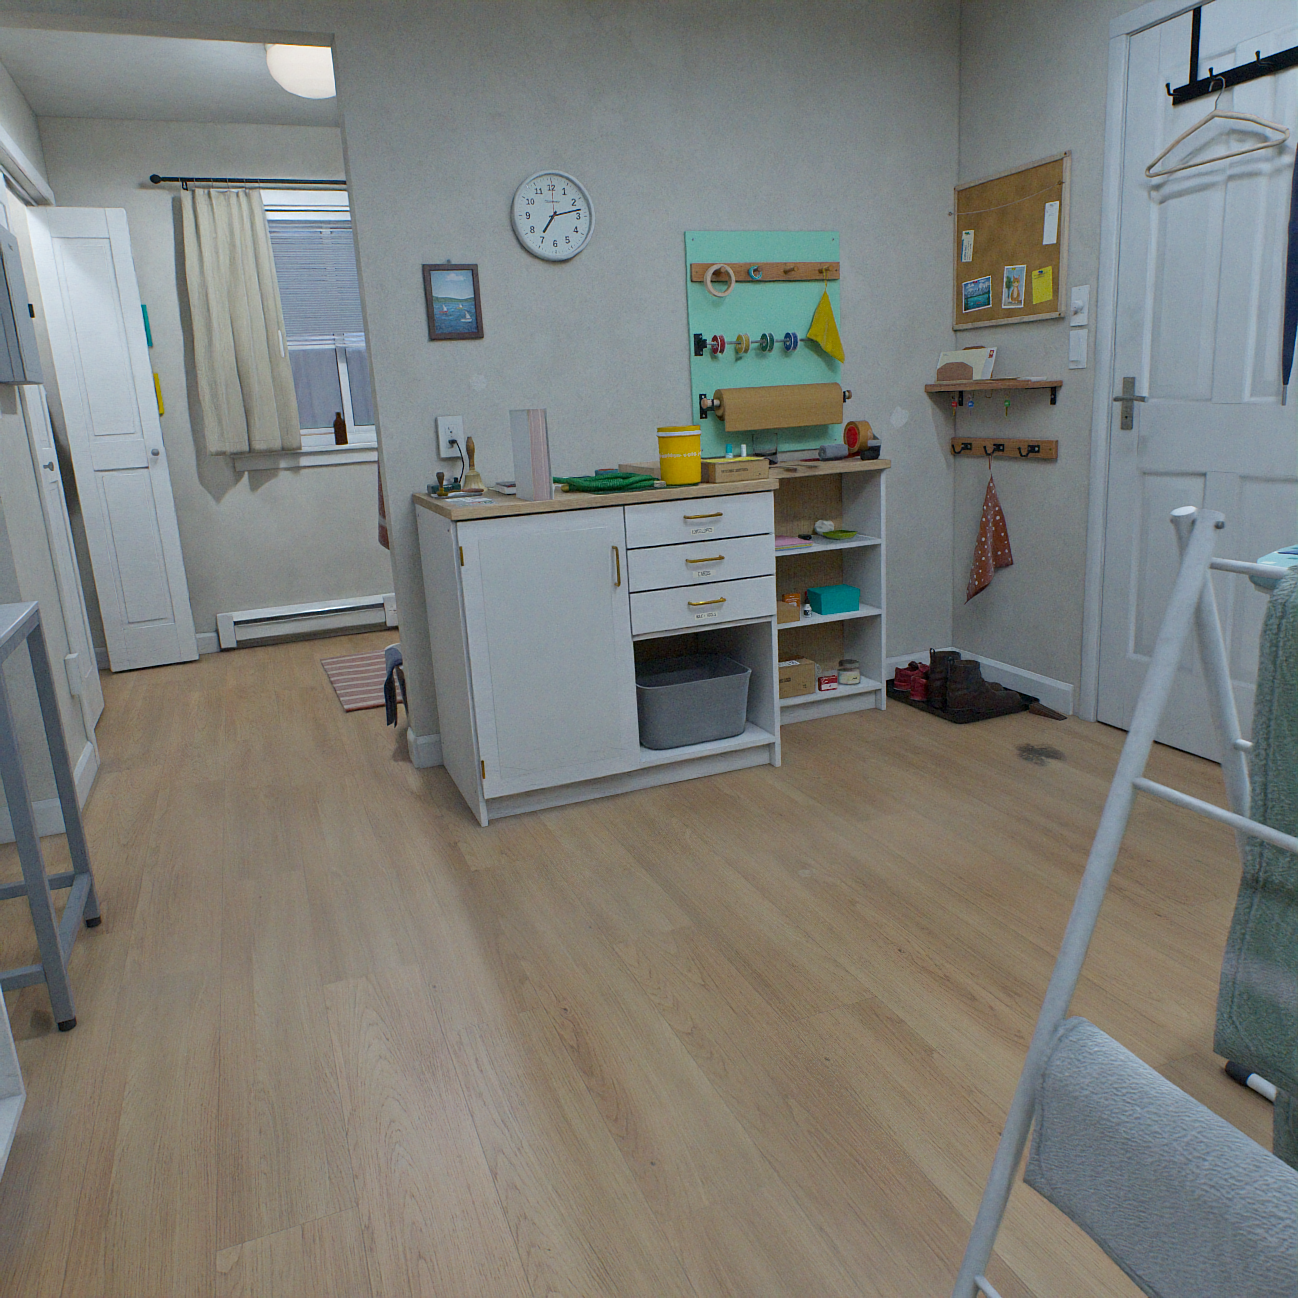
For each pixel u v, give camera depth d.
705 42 3.145
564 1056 1.788
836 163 3.385
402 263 2.949
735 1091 1.674
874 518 3.443
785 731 3.406
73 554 3.947
